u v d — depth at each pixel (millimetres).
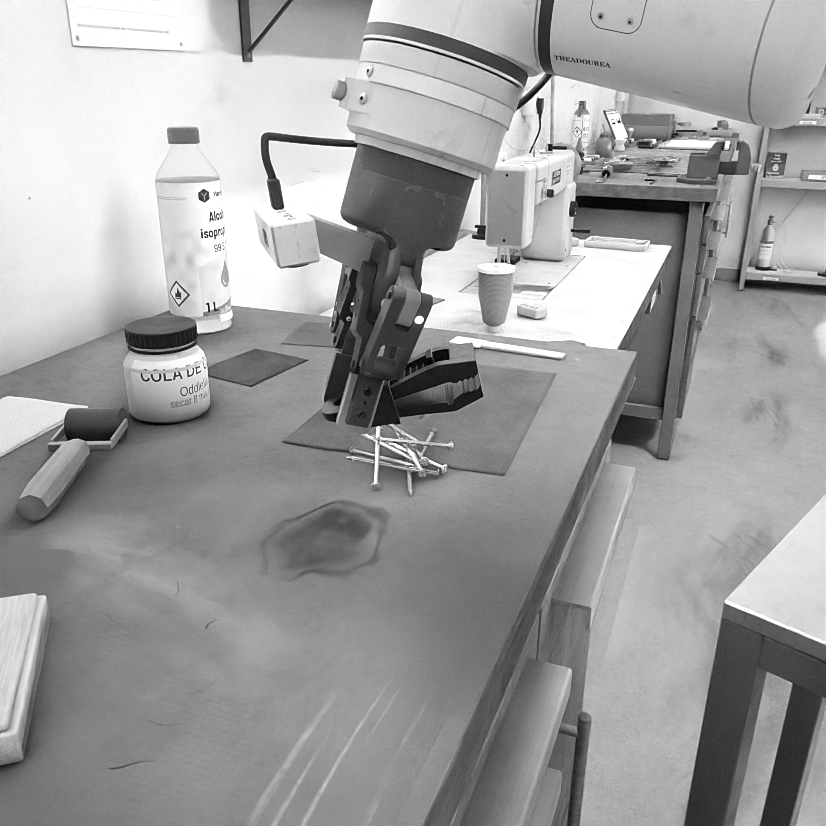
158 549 551
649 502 2469
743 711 637
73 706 413
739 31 380
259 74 1278
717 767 669
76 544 556
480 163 468
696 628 1903
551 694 568
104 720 404
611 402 802
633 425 3017
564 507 606
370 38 459
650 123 4109
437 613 485
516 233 1631
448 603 495
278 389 834
